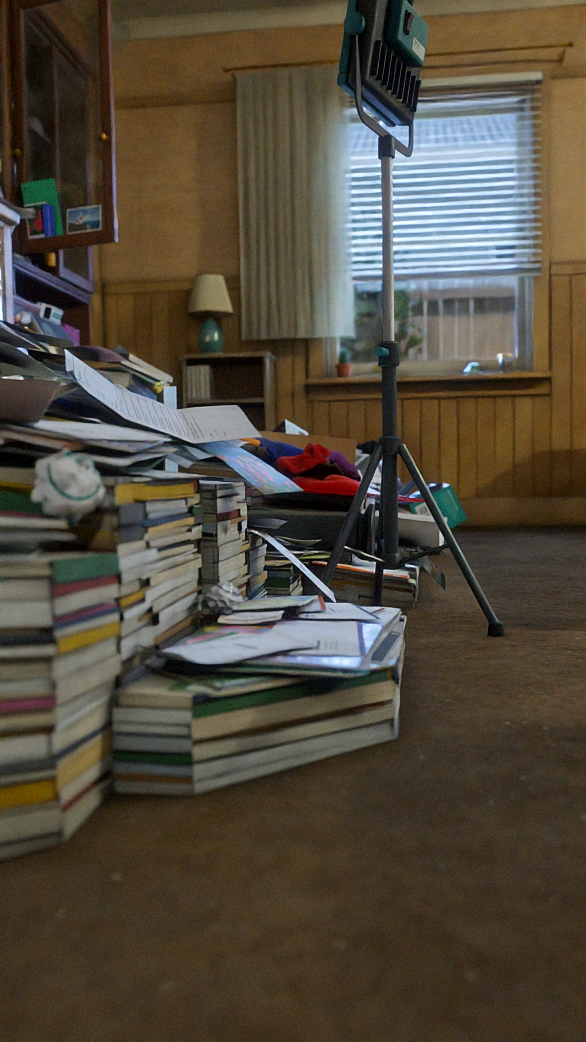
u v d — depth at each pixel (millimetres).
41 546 977
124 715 929
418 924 652
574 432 5207
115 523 964
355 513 1806
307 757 1018
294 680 1000
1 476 972
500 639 1741
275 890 709
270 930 647
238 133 5226
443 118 5158
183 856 775
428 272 5194
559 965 596
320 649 1072
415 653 1621
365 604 2154
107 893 709
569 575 2765
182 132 5403
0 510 979
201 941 634
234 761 957
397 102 1838
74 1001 564
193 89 5382
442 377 5175
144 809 886
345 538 1796
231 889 712
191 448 1384
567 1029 528
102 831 833
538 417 5227
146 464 1196
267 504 2554
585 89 5113
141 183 5449
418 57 1826
